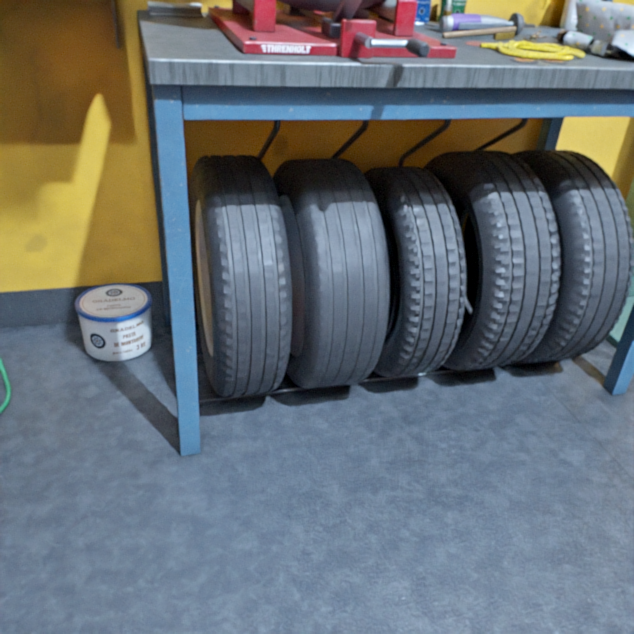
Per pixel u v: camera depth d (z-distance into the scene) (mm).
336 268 1329
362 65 1066
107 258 1810
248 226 1292
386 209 1502
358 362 1451
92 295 1746
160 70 984
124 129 1641
